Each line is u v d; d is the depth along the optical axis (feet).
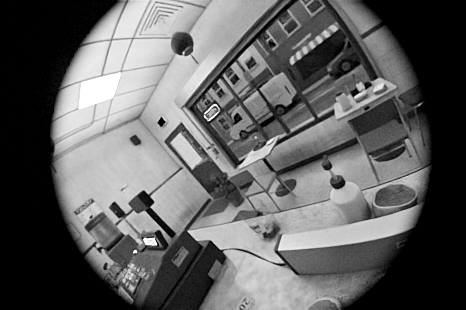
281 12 6.517
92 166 9.950
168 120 12.349
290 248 1.138
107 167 10.611
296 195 7.568
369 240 0.811
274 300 1.180
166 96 11.276
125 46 6.162
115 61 6.466
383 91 4.408
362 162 6.329
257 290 1.359
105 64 6.078
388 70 5.734
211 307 1.466
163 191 12.732
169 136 13.211
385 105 3.451
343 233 0.959
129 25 5.362
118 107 9.877
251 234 2.137
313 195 6.784
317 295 1.013
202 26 7.967
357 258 0.907
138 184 11.648
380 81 5.236
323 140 8.293
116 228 4.714
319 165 8.359
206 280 1.726
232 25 7.403
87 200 8.995
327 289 1.006
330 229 1.050
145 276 1.500
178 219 12.604
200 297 1.593
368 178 5.457
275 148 9.686
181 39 5.672
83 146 9.963
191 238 1.898
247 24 6.646
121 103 9.756
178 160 14.173
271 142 8.141
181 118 11.681
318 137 8.330
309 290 1.084
